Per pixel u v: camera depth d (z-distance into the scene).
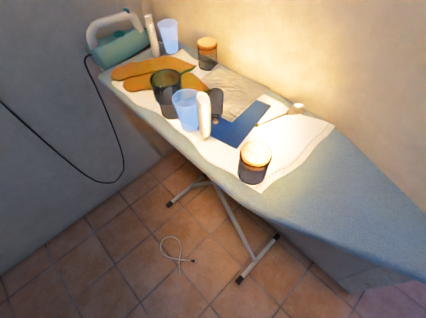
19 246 1.220
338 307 1.105
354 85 0.540
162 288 1.180
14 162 0.941
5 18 0.675
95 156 1.218
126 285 1.195
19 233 1.170
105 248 1.309
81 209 1.384
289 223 0.464
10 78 0.768
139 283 1.198
